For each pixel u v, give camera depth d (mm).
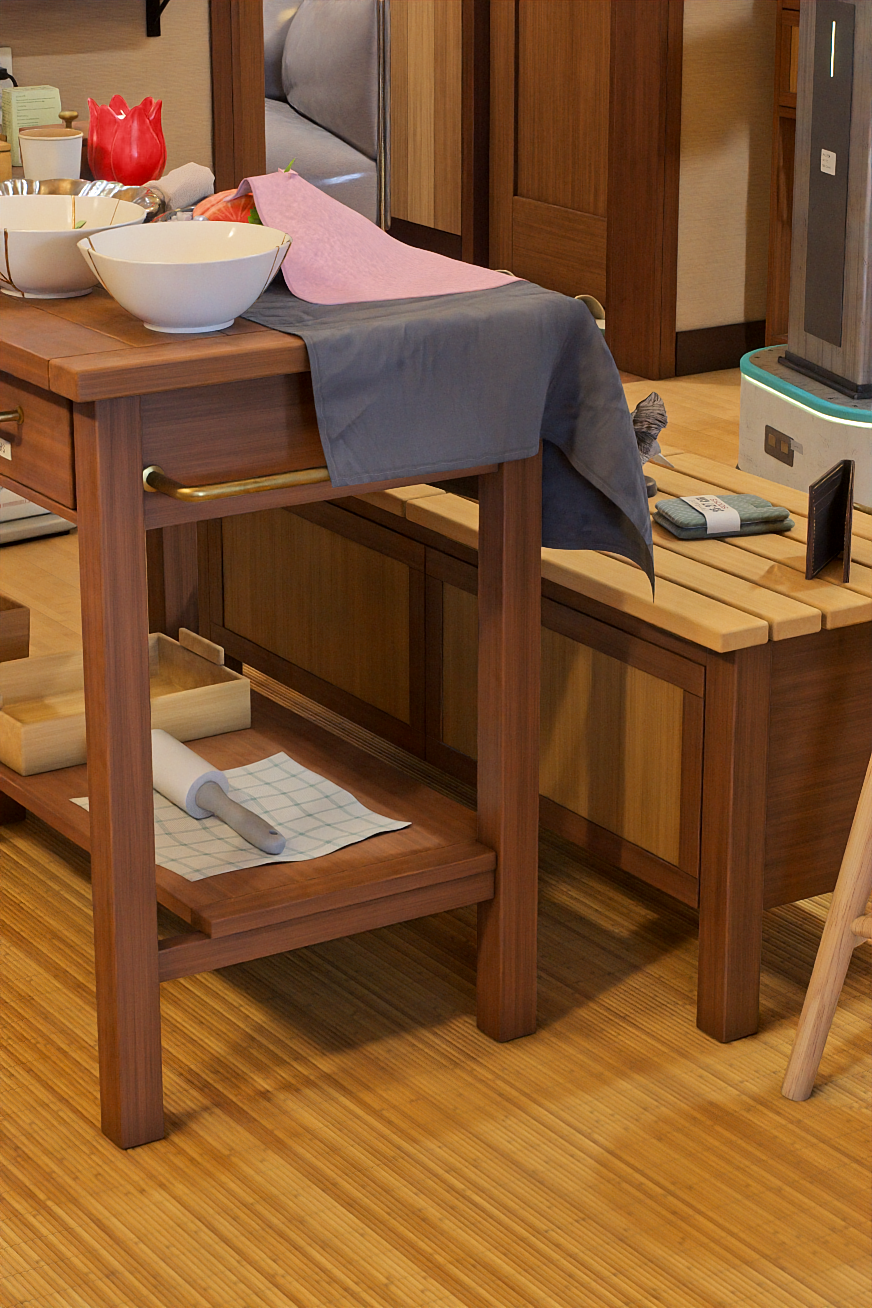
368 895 2805
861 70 4267
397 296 2732
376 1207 2623
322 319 2642
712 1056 2908
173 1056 2907
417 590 3273
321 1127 2766
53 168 3152
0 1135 2753
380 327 2606
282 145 5437
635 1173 2682
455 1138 2745
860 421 4306
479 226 6545
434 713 3287
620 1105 2810
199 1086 2848
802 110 4458
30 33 4783
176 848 2882
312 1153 2718
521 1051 2920
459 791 3589
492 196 6522
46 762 3078
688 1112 2794
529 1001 2939
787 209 5587
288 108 5724
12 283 2718
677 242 5582
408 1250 2553
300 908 2766
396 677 3347
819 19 4370
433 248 6688
